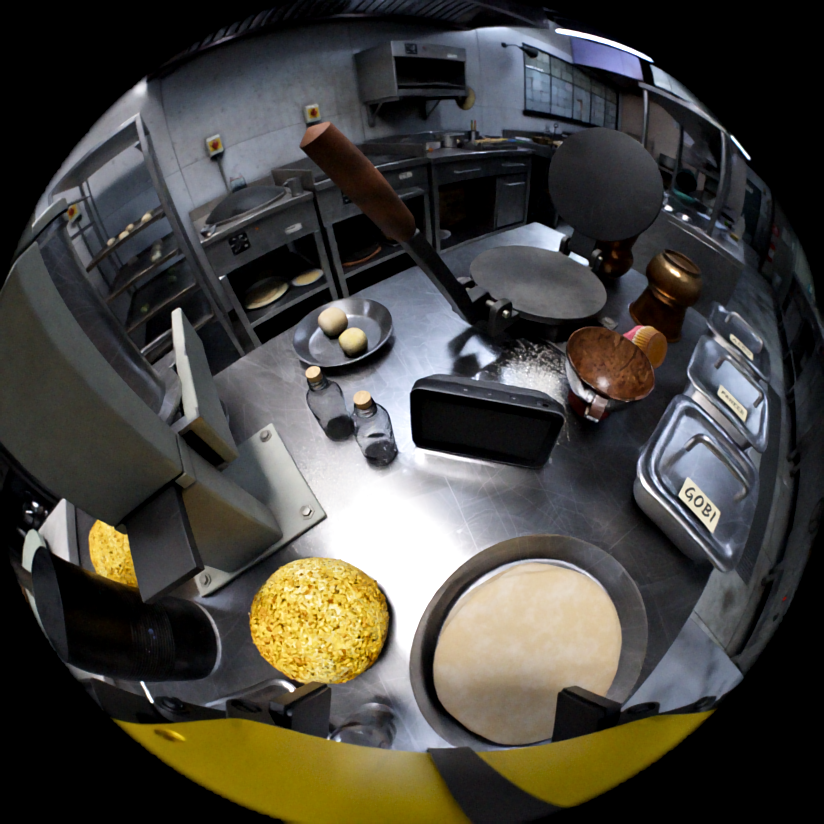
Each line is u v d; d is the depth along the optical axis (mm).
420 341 449
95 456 108
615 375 343
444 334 454
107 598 124
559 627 210
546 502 296
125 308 1373
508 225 2184
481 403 275
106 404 103
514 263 465
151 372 181
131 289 1336
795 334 1128
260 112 1119
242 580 269
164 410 185
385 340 420
